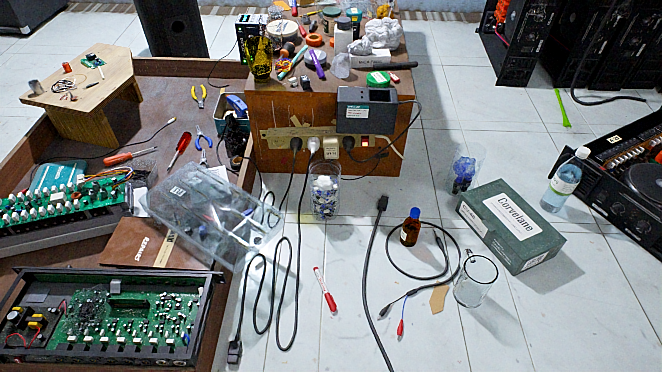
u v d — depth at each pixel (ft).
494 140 5.149
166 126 5.067
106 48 5.089
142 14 5.437
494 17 6.776
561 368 3.214
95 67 4.762
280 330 3.400
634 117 5.522
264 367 3.191
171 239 3.549
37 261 3.692
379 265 3.851
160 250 3.468
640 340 3.378
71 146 4.786
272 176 4.656
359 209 4.329
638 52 5.516
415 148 5.024
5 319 3.006
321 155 4.468
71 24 7.237
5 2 6.469
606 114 5.561
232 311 3.512
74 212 3.624
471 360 3.248
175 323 2.974
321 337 3.364
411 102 3.925
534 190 4.553
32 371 2.908
